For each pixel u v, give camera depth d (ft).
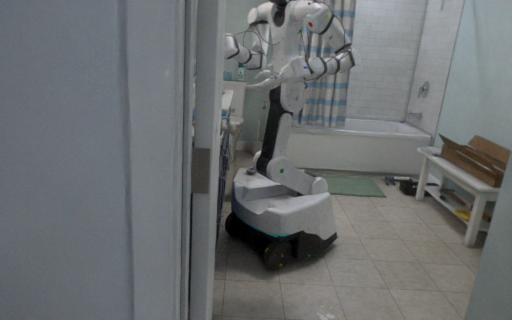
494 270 4.882
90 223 2.109
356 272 7.874
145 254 2.111
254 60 7.260
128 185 2.045
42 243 2.142
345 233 9.475
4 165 2.004
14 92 1.892
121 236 2.134
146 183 1.987
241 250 8.373
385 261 8.360
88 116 1.932
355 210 10.845
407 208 11.245
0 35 1.812
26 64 1.853
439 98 12.950
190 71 2.032
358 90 15.171
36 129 1.949
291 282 7.389
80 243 2.144
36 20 1.794
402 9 14.297
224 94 9.978
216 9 2.186
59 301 2.257
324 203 8.155
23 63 1.851
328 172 13.715
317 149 13.361
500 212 4.837
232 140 13.701
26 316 2.285
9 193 2.050
